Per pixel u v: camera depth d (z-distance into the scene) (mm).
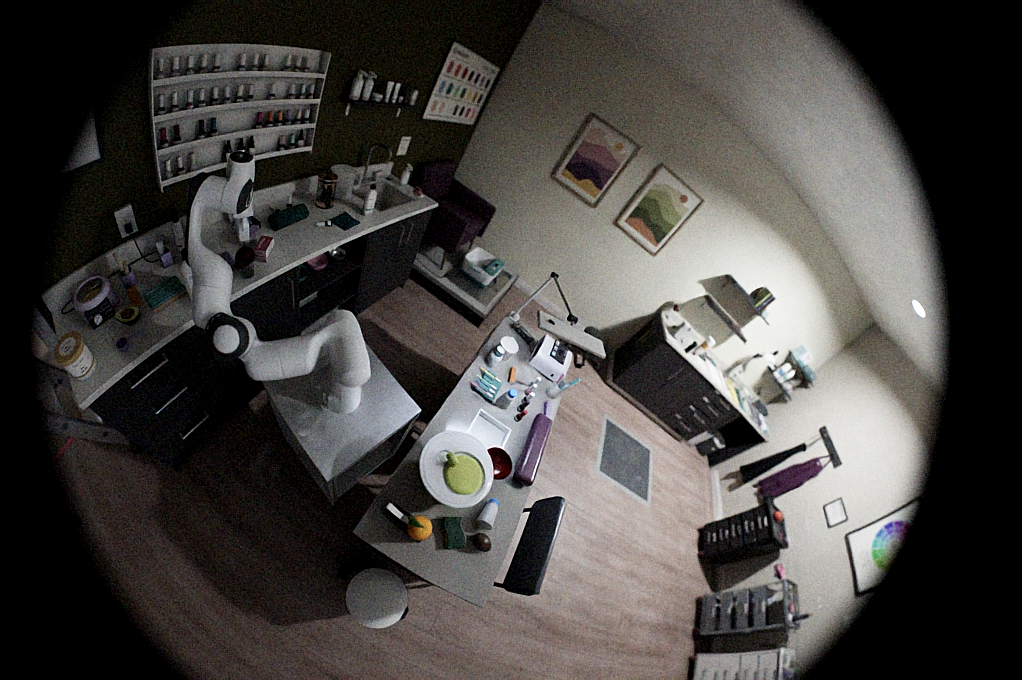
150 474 829
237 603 744
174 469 865
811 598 982
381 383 1139
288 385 938
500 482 1048
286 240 1107
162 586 569
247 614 737
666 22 973
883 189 558
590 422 2579
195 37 371
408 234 1925
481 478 880
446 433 935
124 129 364
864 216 865
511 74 2138
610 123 2094
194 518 864
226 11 386
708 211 2132
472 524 898
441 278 2603
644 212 2408
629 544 1894
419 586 1213
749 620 1247
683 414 2792
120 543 536
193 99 529
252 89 690
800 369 2163
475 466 897
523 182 2735
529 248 3123
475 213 2808
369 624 761
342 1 691
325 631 866
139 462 817
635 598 1587
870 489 1044
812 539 1326
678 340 2553
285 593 898
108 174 393
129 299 569
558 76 2011
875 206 700
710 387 2484
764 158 1632
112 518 569
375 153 1693
